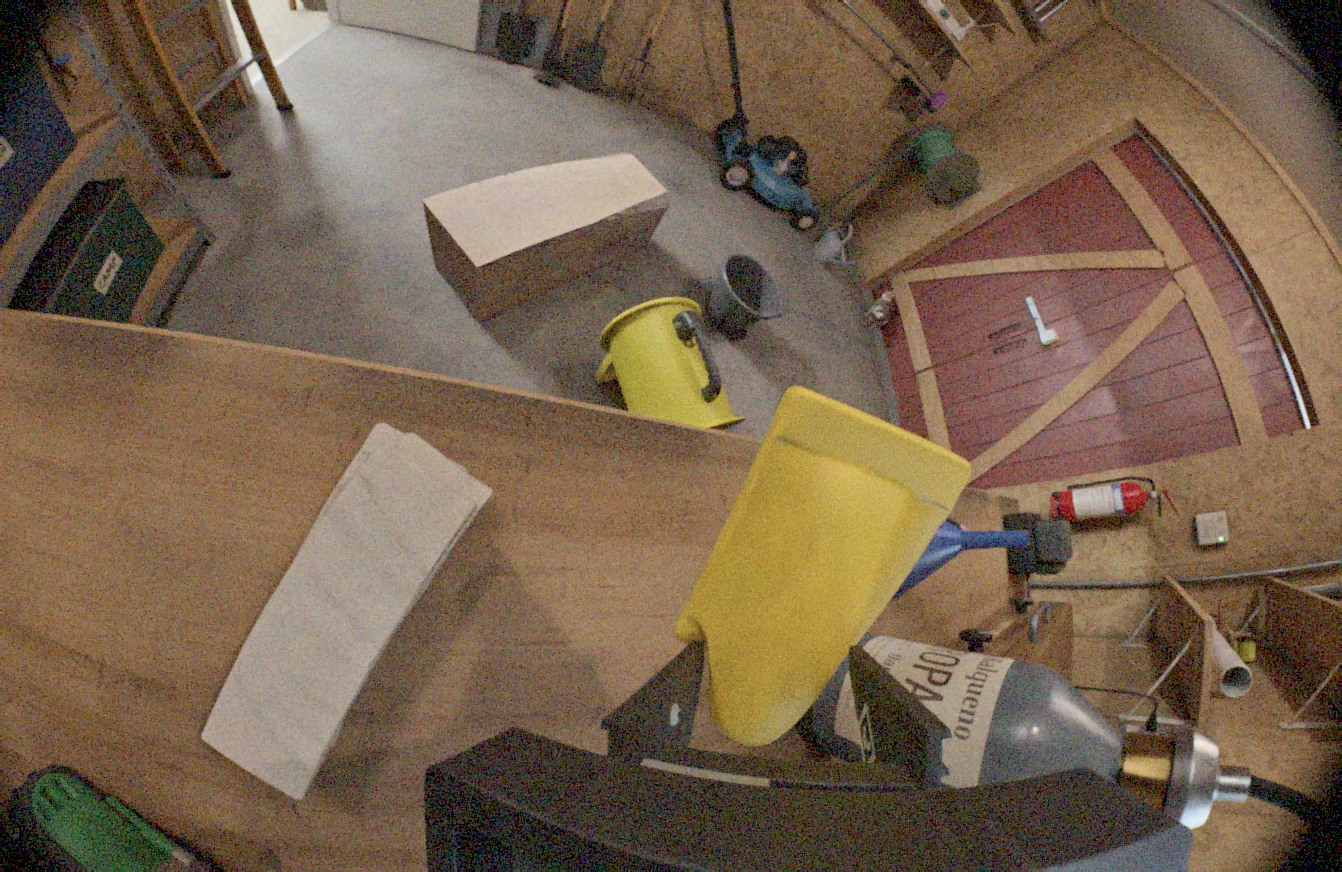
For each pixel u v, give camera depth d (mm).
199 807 55
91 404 67
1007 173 1330
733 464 233
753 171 1742
